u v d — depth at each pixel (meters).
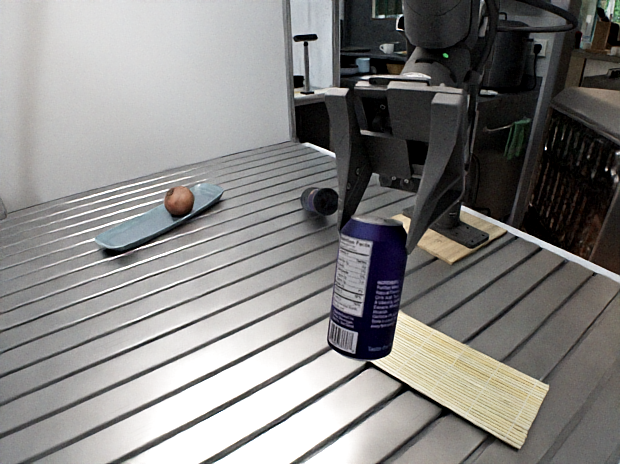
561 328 0.562
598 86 2.770
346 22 2.876
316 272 0.710
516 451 0.399
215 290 0.677
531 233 1.971
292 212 0.935
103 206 0.989
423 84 0.268
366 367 0.528
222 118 1.255
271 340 0.563
